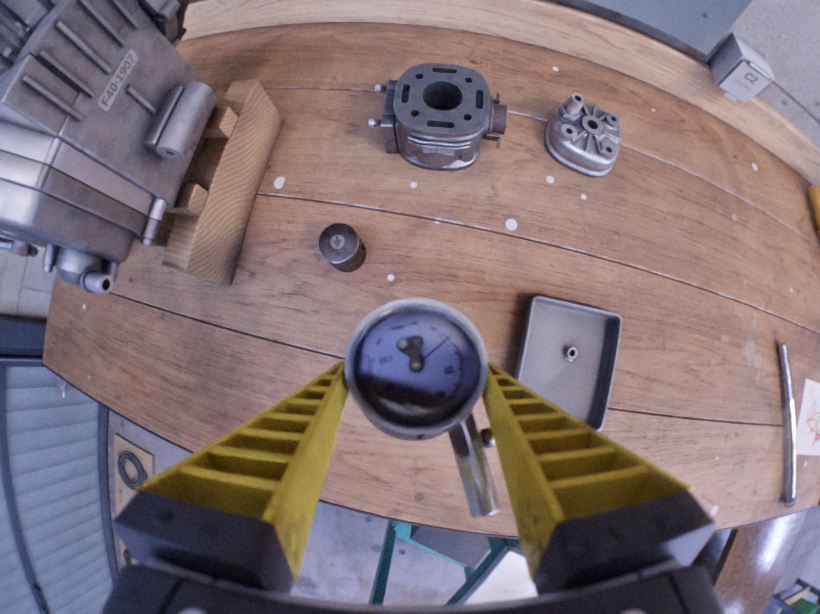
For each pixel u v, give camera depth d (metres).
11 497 0.608
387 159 0.381
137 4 0.133
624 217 0.358
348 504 0.341
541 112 0.378
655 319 0.344
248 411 0.358
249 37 0.424
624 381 0.339
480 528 0.330
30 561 0.607
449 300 0.360
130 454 1.212
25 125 0.103
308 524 0.079
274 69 0.409
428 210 0.371
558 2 0.313
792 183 0.346
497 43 0.395
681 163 0.362
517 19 0.352
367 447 0.347
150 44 0.165
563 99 0.379
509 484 0.092
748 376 0.324
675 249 0.350
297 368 0.360
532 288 0.356
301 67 0.406
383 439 0.347
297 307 0.368
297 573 0.066
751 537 0.641
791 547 0.594
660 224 0.355
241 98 0.307
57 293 0.397
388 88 0.325
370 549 1.151
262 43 0.419
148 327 0.377
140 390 0.368
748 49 0.216
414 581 1.125
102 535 1.141
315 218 0.378
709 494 0.310
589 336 0.342
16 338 0.668
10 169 0.105
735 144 0.360
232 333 0.369
